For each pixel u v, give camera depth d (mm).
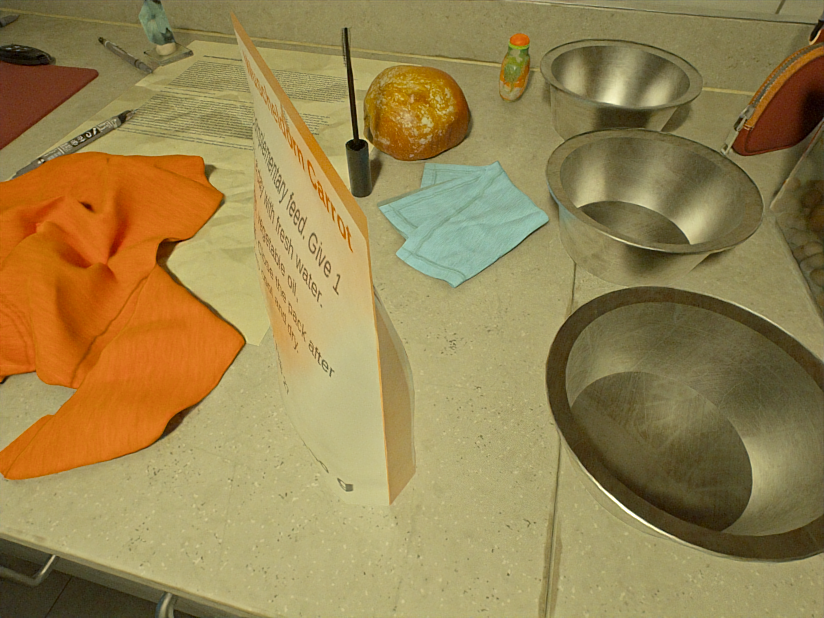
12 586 1026
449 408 286
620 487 203
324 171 120
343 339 144
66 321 297
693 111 505
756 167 440
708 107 510
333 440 193
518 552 236
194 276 354
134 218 374
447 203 402
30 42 620
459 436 275
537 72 562
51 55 596
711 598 223
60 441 259
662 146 374
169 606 298
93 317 319
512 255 368
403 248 366
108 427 263
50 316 291
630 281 339
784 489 232
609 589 225
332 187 118
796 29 477
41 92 529
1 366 290
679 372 291
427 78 422
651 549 236
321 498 253
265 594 224
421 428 278
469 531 242
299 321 171
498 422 280
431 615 219
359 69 568
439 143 438
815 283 348
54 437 260
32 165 431
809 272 356
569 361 251
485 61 574
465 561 233
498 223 376
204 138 474
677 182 378
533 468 262
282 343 204
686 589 225
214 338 310
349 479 224
